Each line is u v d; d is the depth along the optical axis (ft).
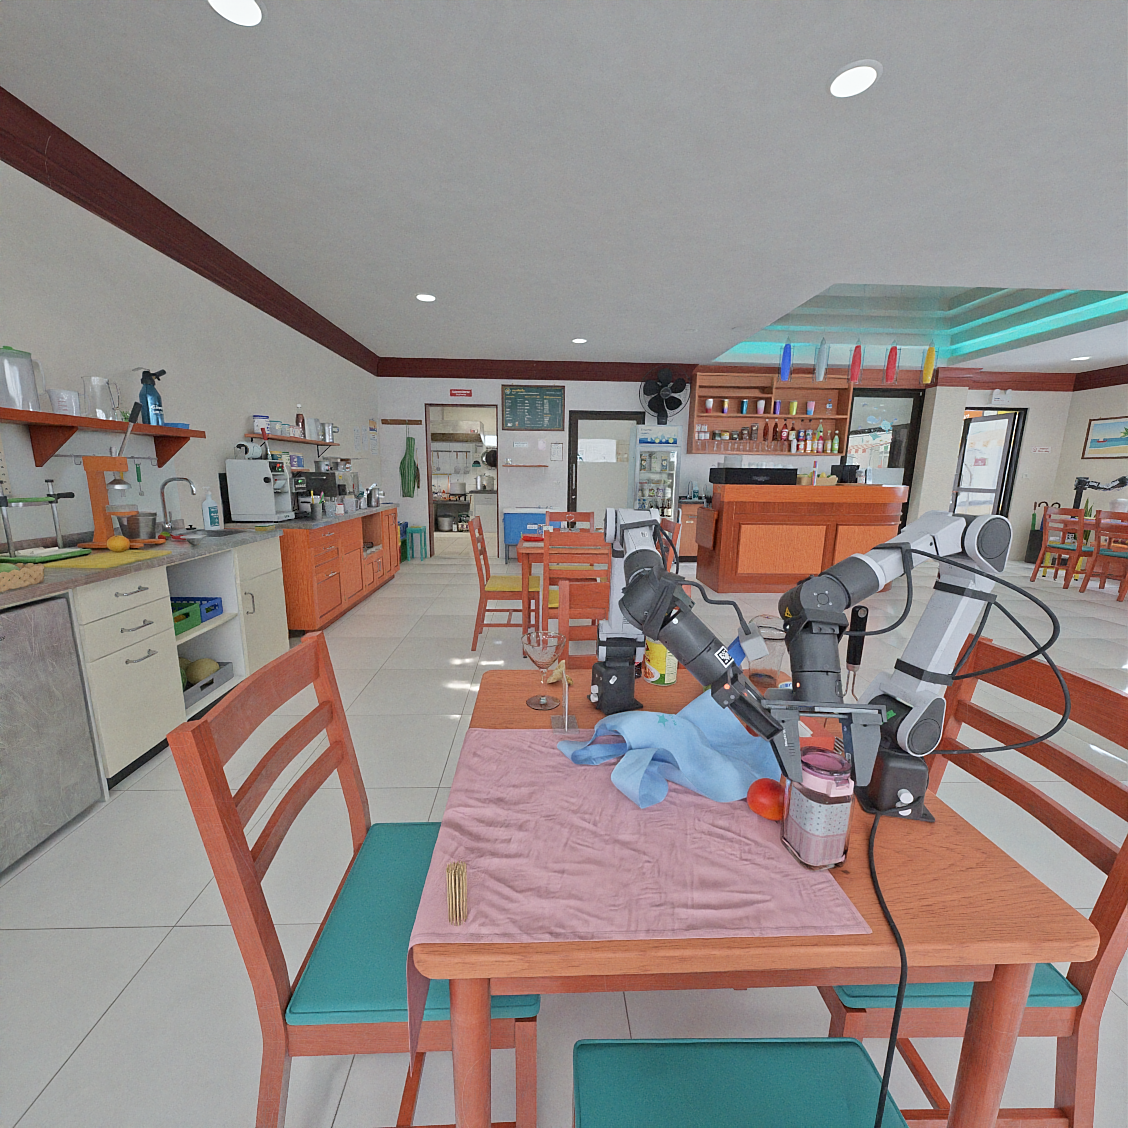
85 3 5.152
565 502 23.074
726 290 13.020
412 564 21.538
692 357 20.663
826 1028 3.722
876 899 1.907
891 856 2.122
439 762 7.031
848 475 20.014
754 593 17.157
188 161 7.804
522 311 14.965
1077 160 7.490
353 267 11.847
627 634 3.317
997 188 8.246
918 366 21.803
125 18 5.319
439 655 11.068
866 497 16.632
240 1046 3.557
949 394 22.361
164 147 7.469
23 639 5.061
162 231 9.273
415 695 9.100
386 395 21.915
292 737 2.944
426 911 1.814
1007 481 24.224
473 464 31.373
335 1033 2.444
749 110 6.547
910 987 2.551
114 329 8.333
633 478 21.495
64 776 5.510
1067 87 6.090
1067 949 1.745
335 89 6.278
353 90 6.291
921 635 2.412
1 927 4.445
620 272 11.934
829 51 5.617
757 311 14.677
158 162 7.840
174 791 6.331
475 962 1.660
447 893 1.758
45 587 5.191
